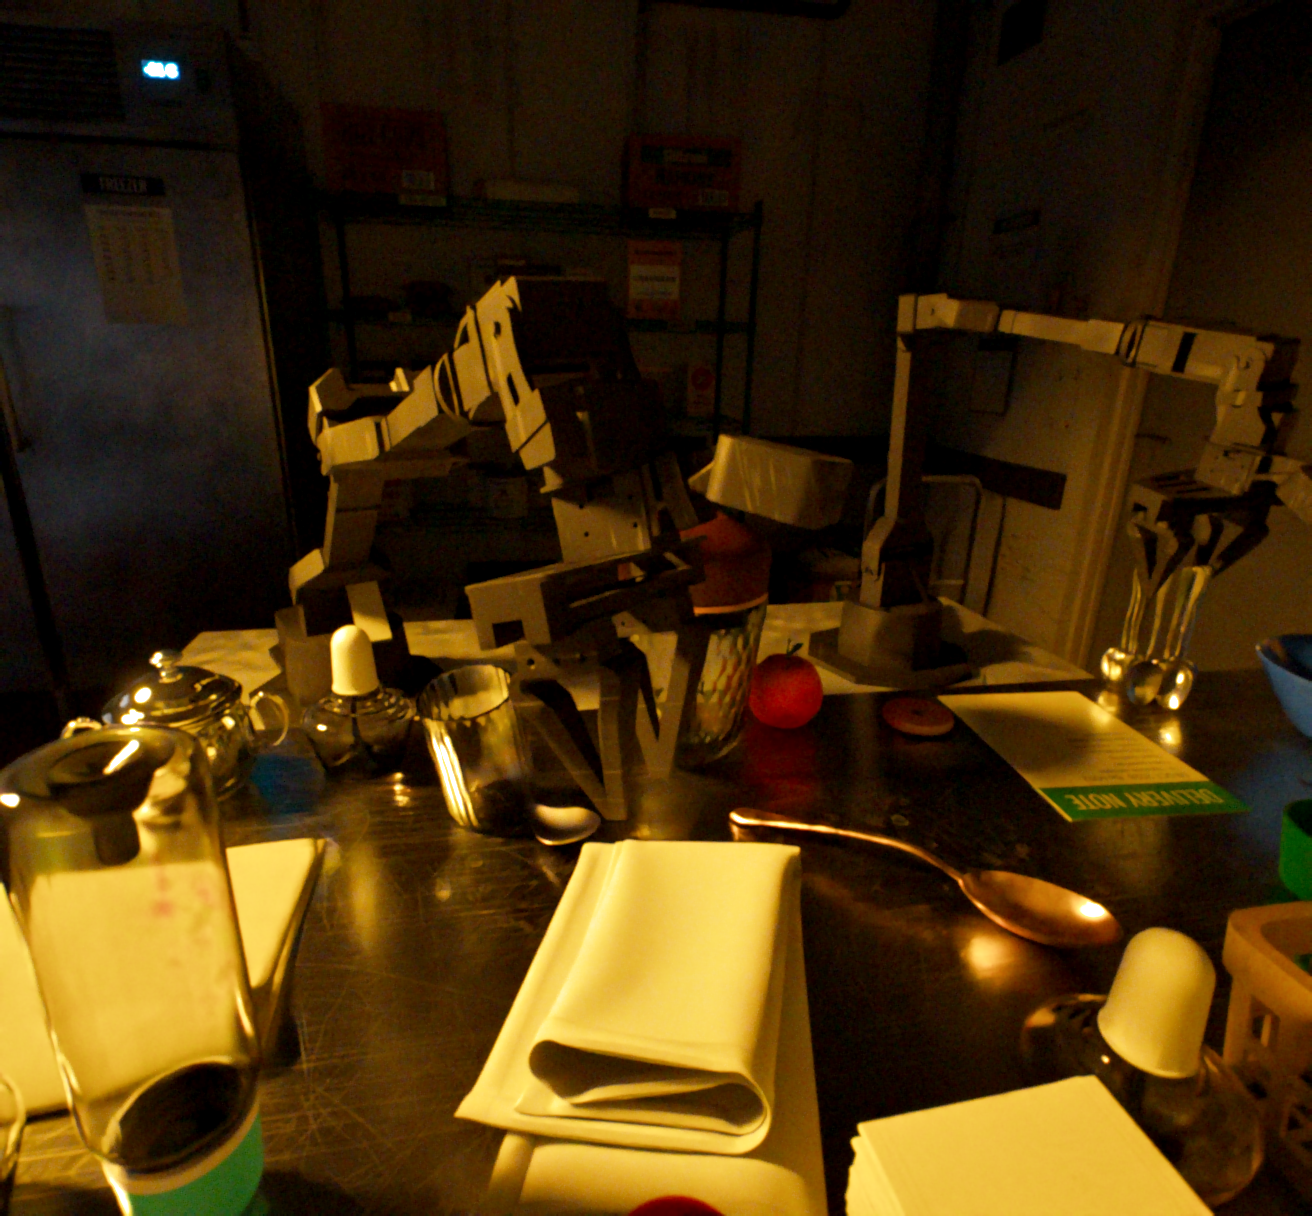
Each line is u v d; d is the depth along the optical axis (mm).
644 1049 275
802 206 3130
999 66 2690
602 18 2800
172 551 2328
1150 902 467
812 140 3058
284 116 2484
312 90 2712
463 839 513
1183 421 2130
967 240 2914
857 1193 245
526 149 2889
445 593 3080
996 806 564
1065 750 646
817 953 421
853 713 708
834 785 588
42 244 2028
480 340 344
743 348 3268
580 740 320
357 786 573
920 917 450
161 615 2382
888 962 416
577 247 3027
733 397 3327
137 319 2120
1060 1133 243
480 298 2825
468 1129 322
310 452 2648
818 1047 364
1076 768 617
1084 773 610
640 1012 303
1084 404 2351
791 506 274
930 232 3009
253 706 565
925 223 3004
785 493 274
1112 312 2229
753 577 540
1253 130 1901
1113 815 554
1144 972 275
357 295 2942
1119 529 2370
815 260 3207
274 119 2372
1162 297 2164
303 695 811
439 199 2478
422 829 523
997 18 2691
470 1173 305
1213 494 633
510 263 2638
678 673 364
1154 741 667
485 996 388
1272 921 324
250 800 552
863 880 481
